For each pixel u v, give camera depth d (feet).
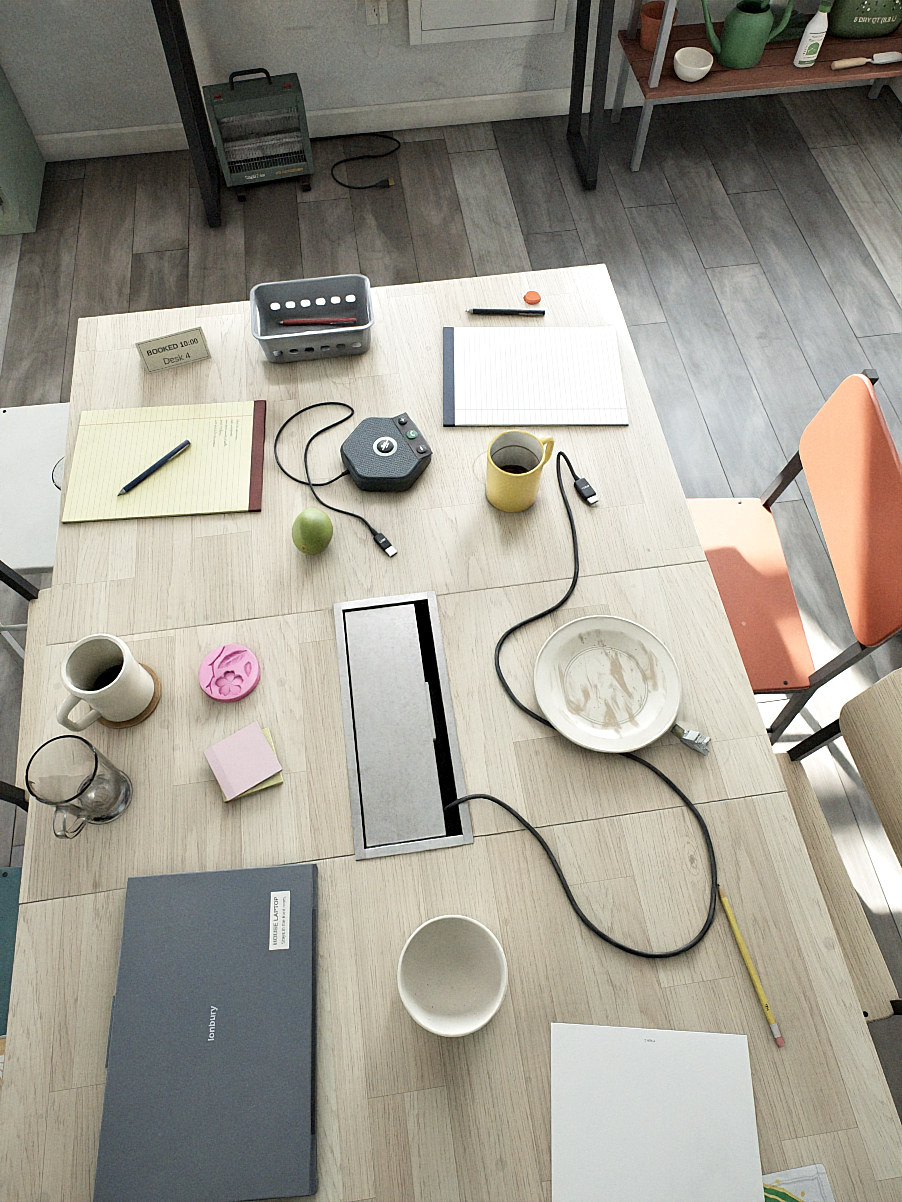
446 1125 2.741
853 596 4.081
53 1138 2.730
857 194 8.767
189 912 2.996
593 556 3.801
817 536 6.702
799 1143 2.712
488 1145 2.714
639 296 8.044
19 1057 2.843
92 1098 2.784
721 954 2.988
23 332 7.856
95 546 3.842
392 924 3.043
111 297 8.079
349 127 9.250
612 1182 2.656
